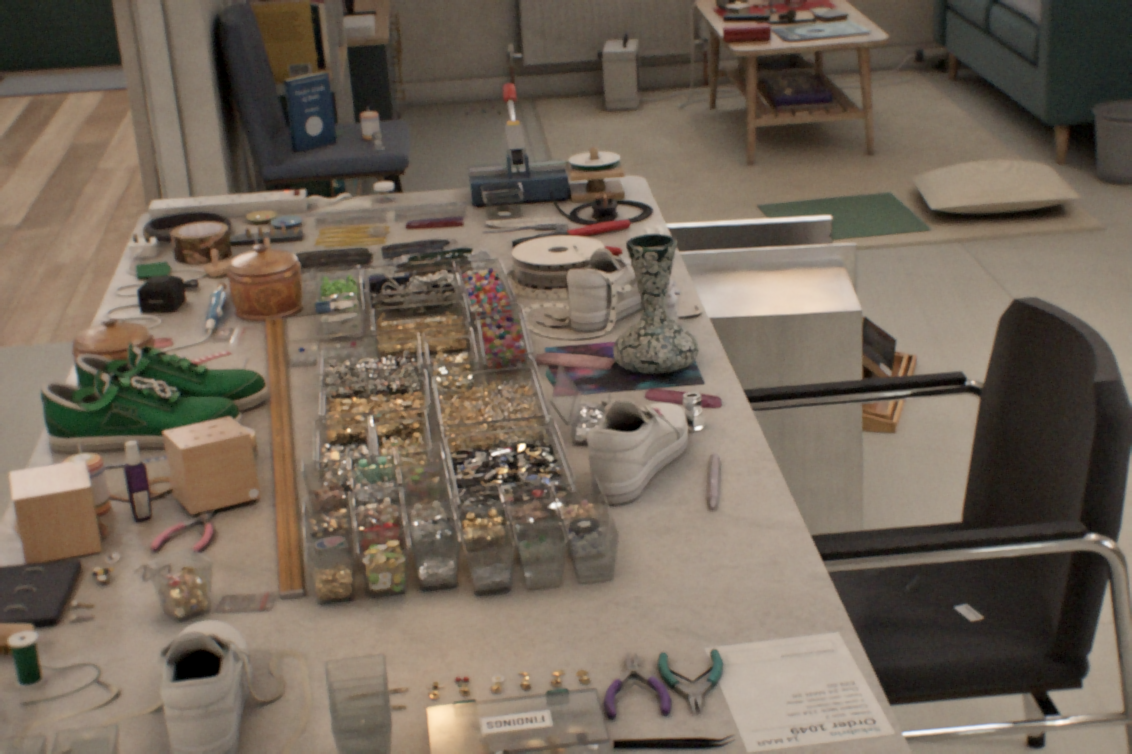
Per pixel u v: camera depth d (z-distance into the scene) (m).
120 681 2.057
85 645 2.136
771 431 3.710
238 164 5.534
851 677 1.978
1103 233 5.770
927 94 7.524
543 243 3.258
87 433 2.643
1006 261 5.577
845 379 3.668
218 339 3.058
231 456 2.429
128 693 2.032
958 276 5.475
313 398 2.798
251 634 2.137
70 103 8.219
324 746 1.911
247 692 2.003
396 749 1.898
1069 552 2.582
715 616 2.115
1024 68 6.638
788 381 3.670
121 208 6.630
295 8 5.643
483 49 7.814
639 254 2.740
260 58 5.538
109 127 7.771
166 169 5.137
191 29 5.019
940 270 5.534
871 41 6.530
